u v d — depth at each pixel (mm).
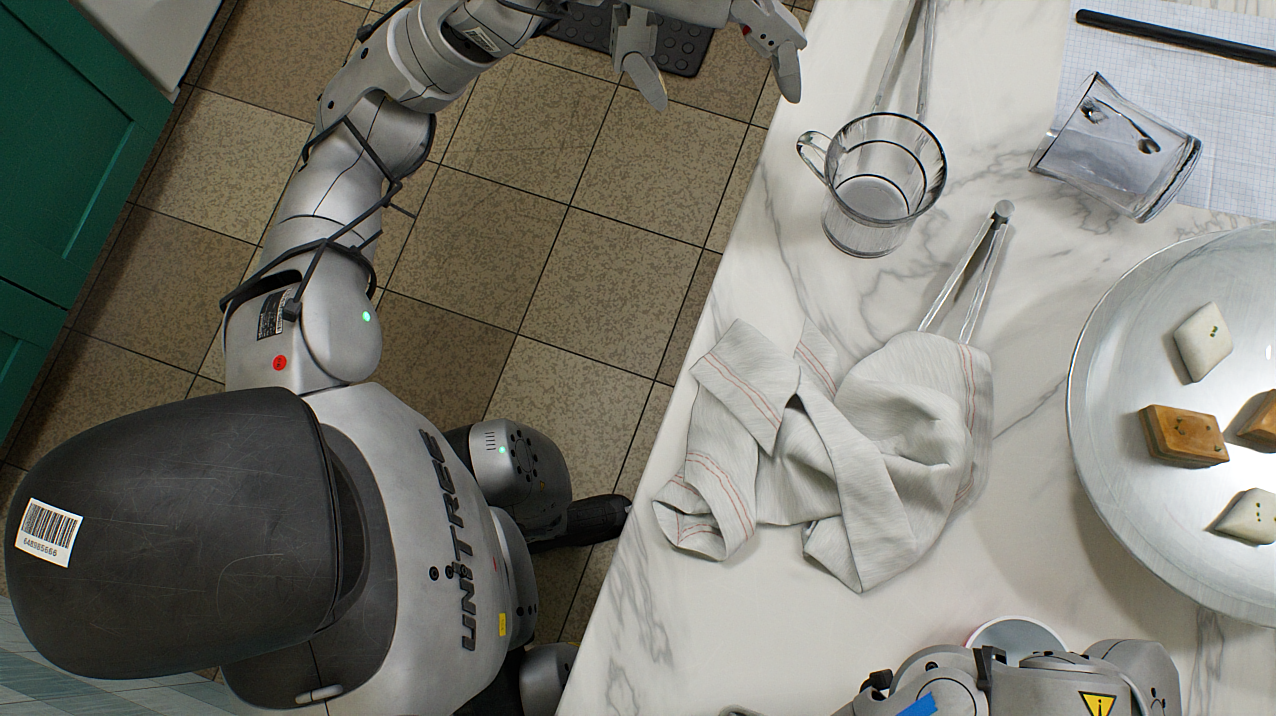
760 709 739
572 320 1783
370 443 601
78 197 1670
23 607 398
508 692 944
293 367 603
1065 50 853
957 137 839
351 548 517
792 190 835
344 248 649
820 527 757
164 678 1564
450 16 644
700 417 781
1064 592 748
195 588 388
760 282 818
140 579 384
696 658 750
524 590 936
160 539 386
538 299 1796
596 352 1767
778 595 758
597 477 1714
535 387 1757
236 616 396
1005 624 719
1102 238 812
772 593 759
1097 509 674
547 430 1738
